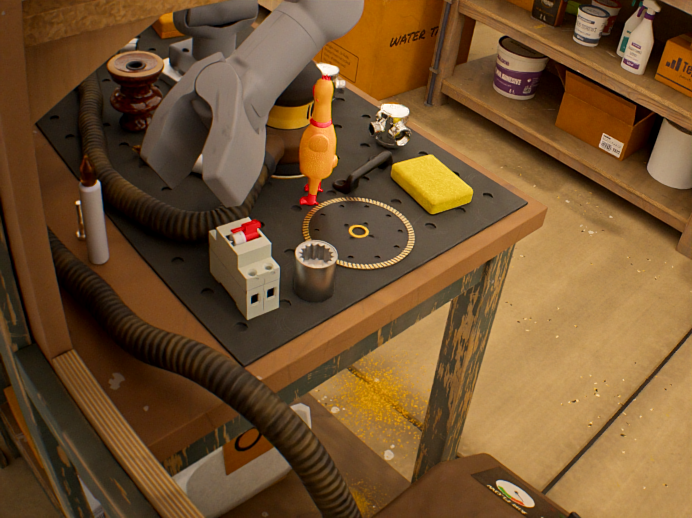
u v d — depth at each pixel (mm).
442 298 896
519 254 2301
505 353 1921
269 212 791
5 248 361
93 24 346
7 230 361
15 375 407
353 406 1639
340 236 788
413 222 846
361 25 2751
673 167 2595
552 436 1717
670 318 2212
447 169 919
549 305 2131
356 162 920
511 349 1939
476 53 3543
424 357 1834
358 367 1745
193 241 697
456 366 1054
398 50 2857
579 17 2588
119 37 404
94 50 392
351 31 2792
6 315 378
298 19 698
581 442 1721
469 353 1031
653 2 2402
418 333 1901
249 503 1167
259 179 764
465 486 871
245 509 1153
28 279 358
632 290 2286
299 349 645
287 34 690
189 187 787
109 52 403
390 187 893
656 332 2141
